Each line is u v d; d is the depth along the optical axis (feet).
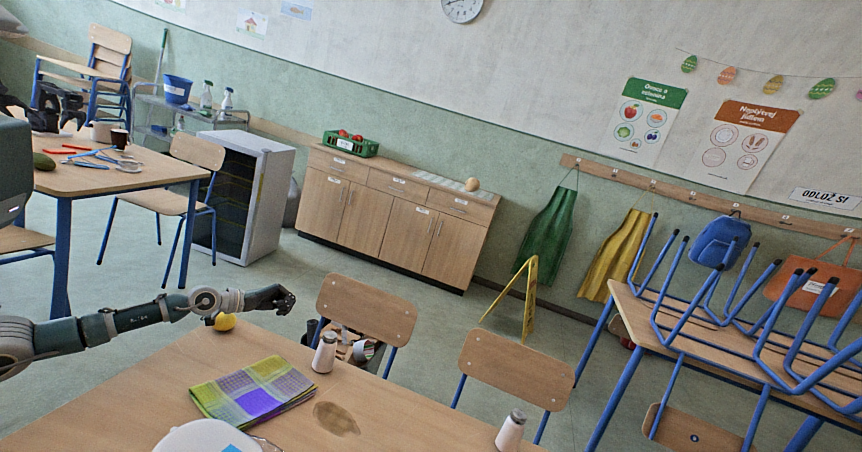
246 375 3.597
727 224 10.822
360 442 3.330
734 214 11.167
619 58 11.008
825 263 10.834
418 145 12.796
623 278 11.997
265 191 10.132
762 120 10.641
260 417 3.230
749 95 10.589
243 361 3.803
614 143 11.482
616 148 11.499
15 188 3.023
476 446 3.616
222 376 3.507
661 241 11.794
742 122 10.728
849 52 10.167
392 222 11.997
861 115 10.351
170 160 8.353
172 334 7.646
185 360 3.641
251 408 3.299
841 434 11.259
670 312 7.937
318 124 13.416
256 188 9.773
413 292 11.612
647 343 6.487
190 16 13.596
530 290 10.590
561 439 7.838
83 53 14.815
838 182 10.672
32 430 2.901
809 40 10.212
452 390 8.251
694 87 10.781
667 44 10.706
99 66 14.177
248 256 10.389
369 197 11.986
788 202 10.931
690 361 6.404
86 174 6.685
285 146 10.772
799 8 10.139
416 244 11.978
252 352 3.939
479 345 4.934
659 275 12.017
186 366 3.583
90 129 8.172
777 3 10.175
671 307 8.082
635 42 10.848
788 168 10.769
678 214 11.533
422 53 12.146
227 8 13.241
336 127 13.294
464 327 10.608
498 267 13.092
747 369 6.545
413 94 12.476
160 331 7.641
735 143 10.856
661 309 7.955
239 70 13.630
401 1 11.958
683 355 6.329
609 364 10.912
